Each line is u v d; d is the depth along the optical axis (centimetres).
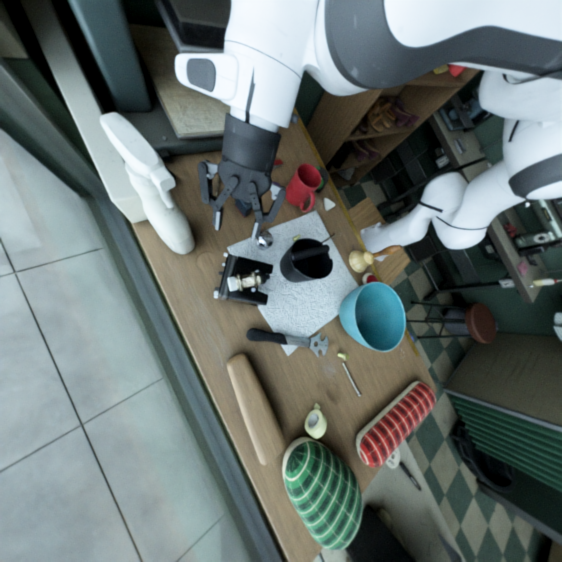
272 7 15.5
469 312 144.0
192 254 45.6
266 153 23.5
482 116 143.2
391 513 64.7
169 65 45.5
